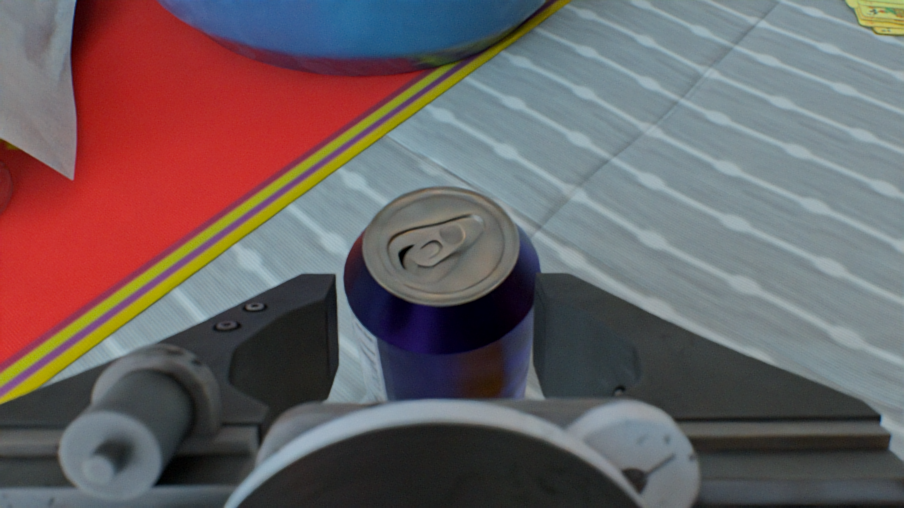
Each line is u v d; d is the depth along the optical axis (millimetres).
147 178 383
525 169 389
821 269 342
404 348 189
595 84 438
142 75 443
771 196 375
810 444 100
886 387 297
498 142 403
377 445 66
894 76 442
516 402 82
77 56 457
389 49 401
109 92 432
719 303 330
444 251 195
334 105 423
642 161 393
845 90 433
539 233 358
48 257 348
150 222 362
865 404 107
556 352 158
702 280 338
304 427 79
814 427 101
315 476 64
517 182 382
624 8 494
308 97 429
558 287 165
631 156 395
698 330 320
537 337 172
